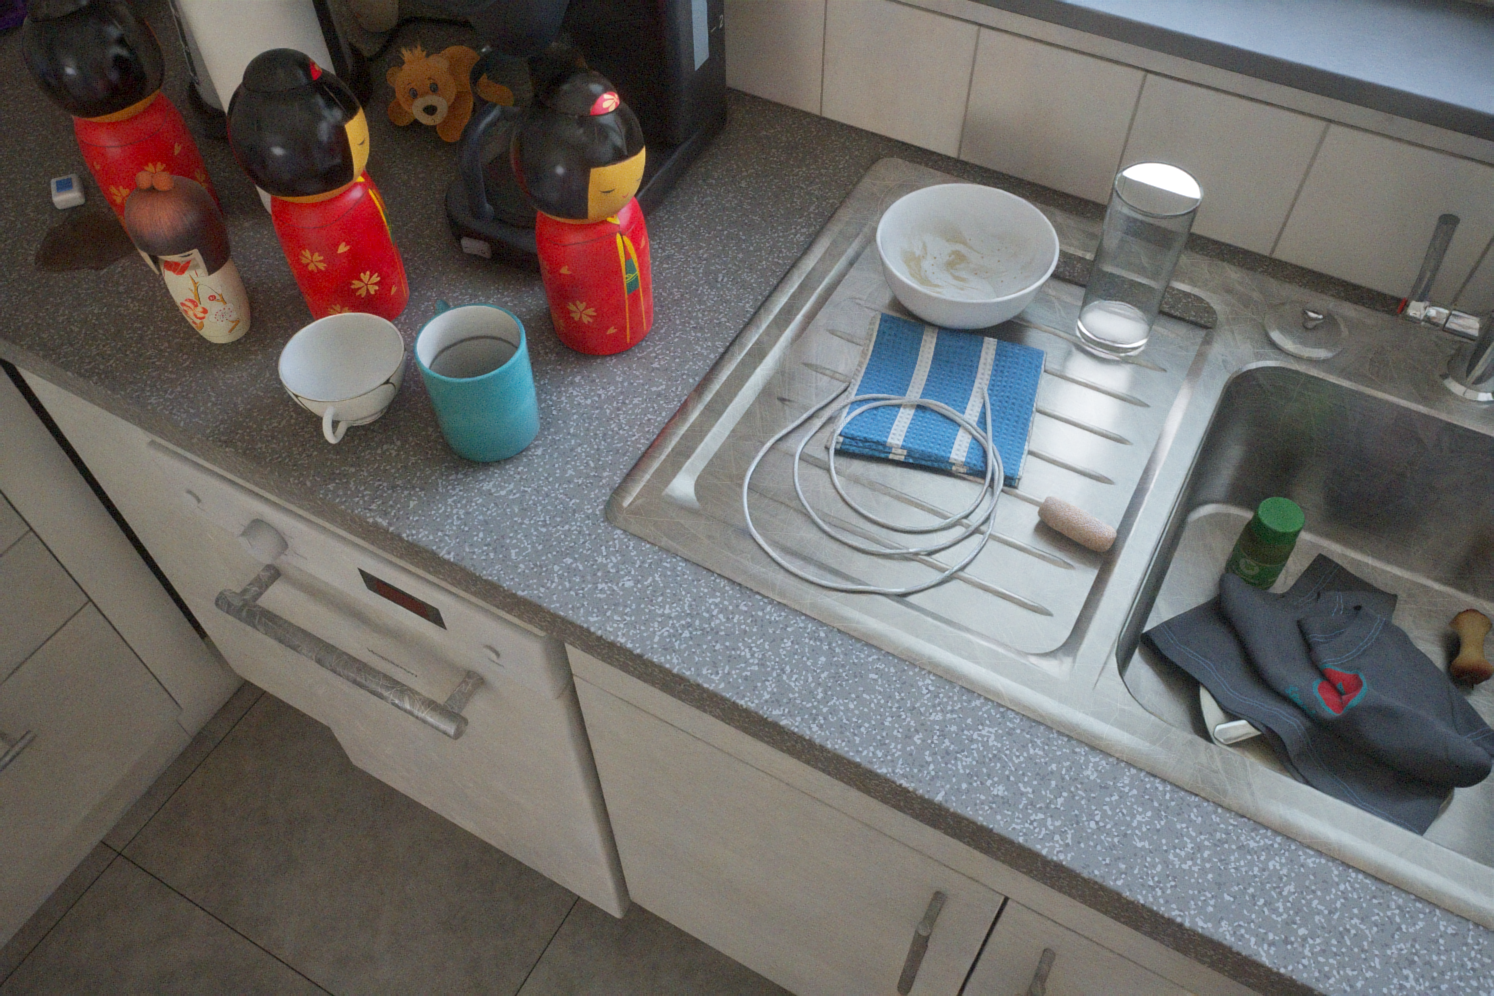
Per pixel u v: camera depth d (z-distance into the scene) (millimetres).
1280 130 962
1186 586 1038
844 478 905
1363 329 989
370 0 1253
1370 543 1044
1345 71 891
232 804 1705
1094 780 747
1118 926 827
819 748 768
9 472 1237
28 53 917
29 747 1407
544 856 1450
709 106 1116
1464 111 864
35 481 1270
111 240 1079
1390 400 943
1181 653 976
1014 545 862
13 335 1005
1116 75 998
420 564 891
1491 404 936
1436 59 899
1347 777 912
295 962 1567
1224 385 953
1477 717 941
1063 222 1078
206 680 1646
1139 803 737
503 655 998
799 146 1156
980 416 932
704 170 1135
